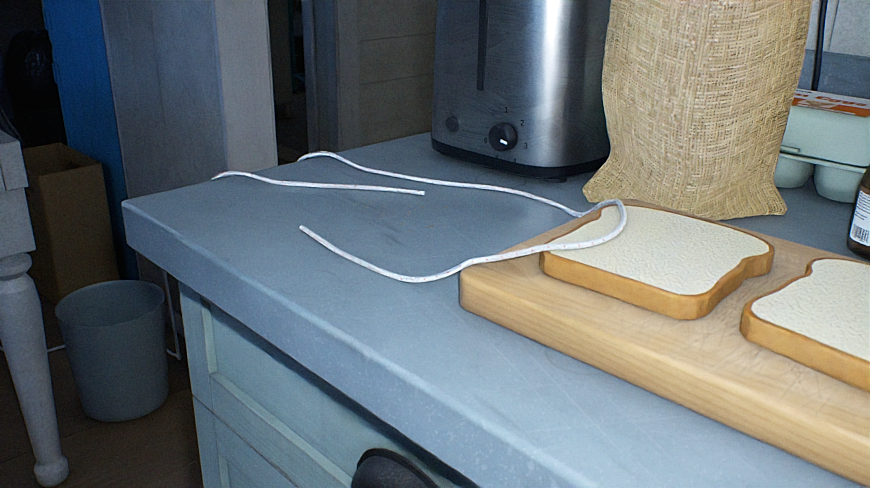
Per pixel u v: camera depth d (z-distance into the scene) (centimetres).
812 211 61.0
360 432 51.9
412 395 38.3
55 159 251.1
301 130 437.6
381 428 49.9
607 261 42.7
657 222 48.3
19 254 144.9
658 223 48.2
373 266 49.2
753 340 37.2
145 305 195.6
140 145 211.3
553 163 64.9
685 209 57.2
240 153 178.2
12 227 141.0
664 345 36.9
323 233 55.0
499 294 42.1
